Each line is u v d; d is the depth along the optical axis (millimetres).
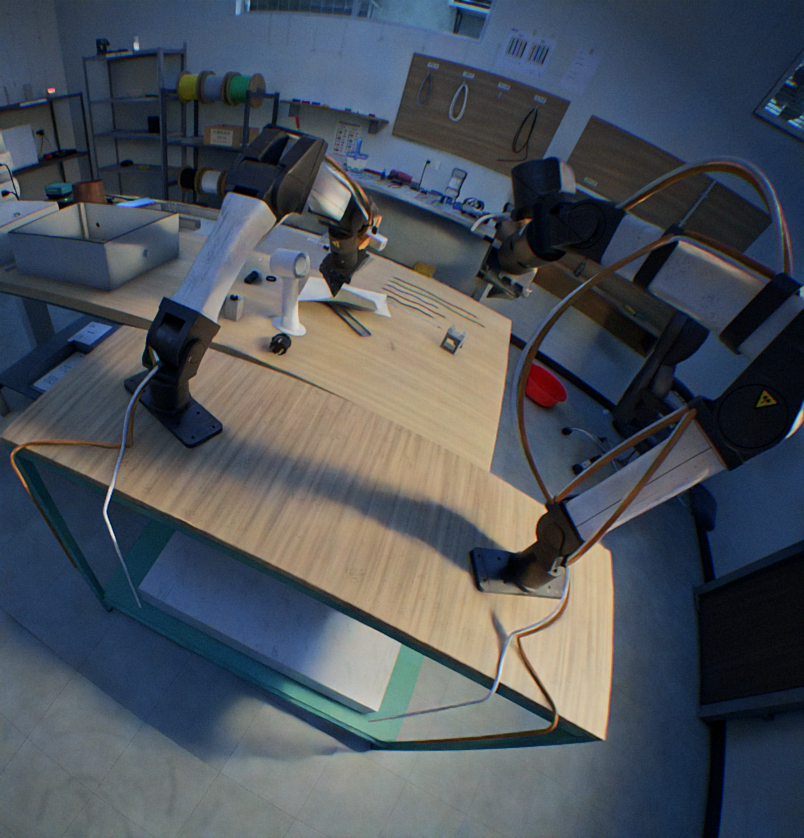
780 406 122
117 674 1296
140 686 1283
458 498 551
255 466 556
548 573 426
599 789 1093
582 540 356
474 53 995
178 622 1224
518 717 1241
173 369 532
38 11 1434
